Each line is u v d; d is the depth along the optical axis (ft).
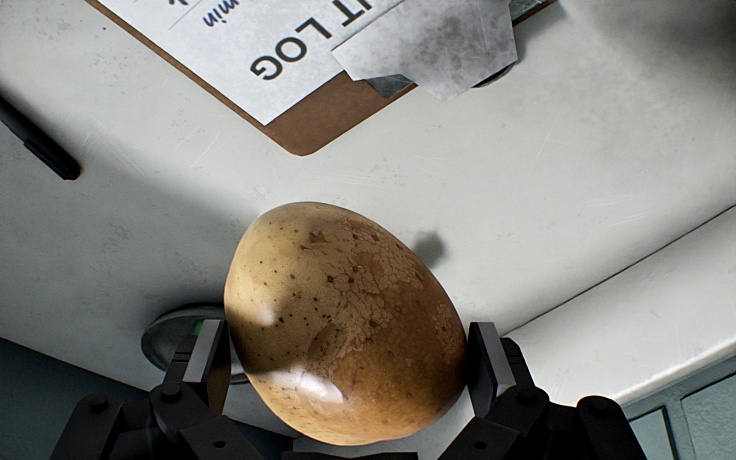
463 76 1.012
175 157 1.231
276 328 0.632
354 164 1.266
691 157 1.277
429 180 1.308
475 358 0.665
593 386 1.495
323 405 0.633
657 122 1.202
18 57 1.027
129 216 1.353
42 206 1.316
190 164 1.247
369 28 1.000
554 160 1.275
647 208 1.396
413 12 0.973
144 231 1.392
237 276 0.656
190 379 0.580
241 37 1.012
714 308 1.337
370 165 1.270
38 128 1.152
